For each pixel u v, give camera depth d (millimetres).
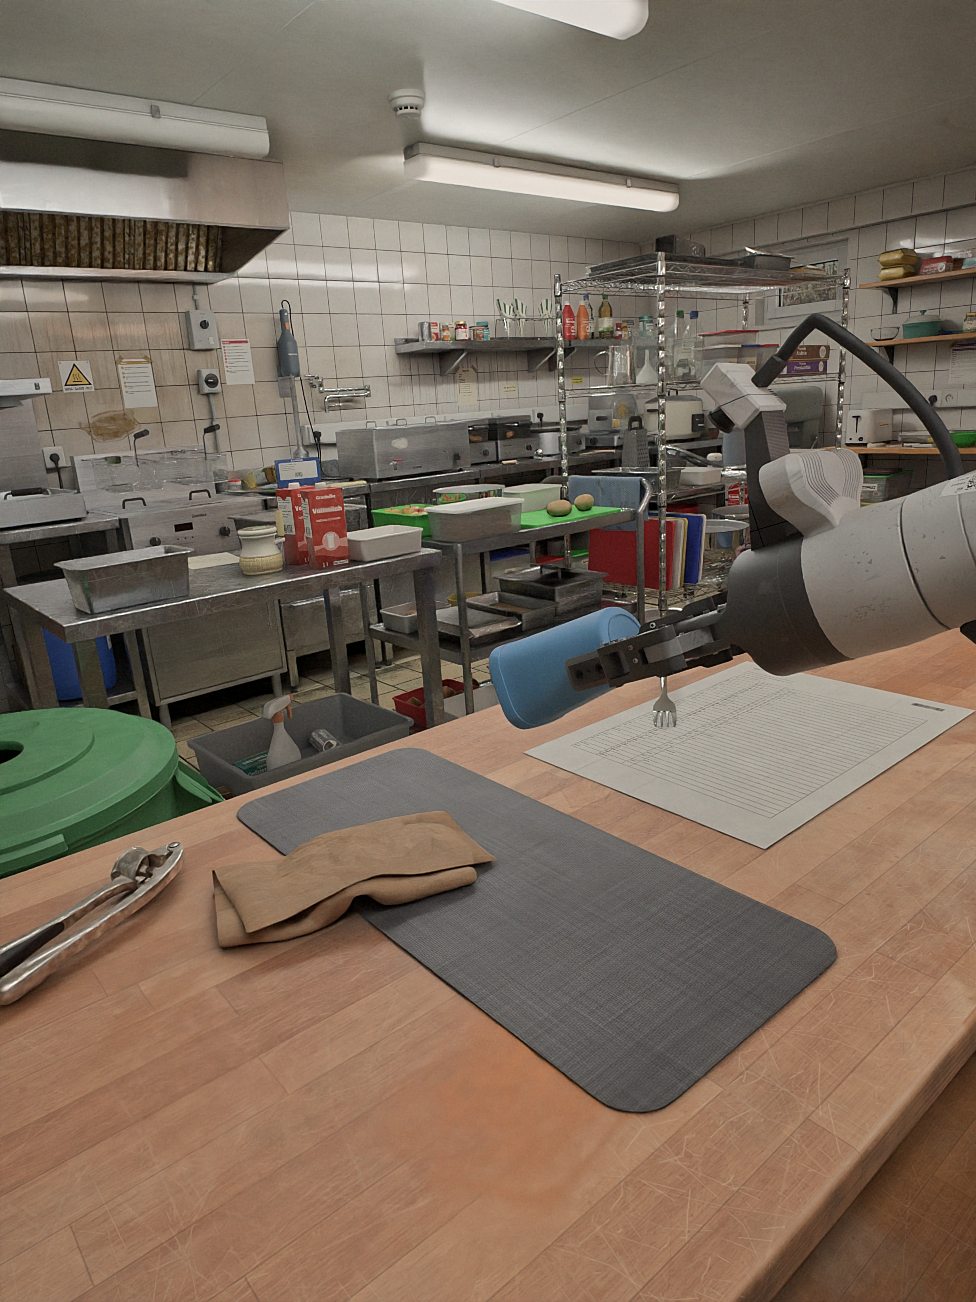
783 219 4878
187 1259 382
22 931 646
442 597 4326
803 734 907
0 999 552
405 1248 381
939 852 668
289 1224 396
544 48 2402
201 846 759
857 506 446
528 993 539
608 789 815
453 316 4834
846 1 2214
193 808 1454
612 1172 412
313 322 4300
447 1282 365
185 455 3817
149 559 1794
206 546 3443
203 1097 475
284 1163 429
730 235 5157
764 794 781
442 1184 412
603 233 5252
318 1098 469
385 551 2156
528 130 3134
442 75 2551
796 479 407
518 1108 454
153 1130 455
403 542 2186
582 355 5530
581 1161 419
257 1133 449
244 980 573
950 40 2517
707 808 762
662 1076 465
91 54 2226
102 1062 506
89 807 1190
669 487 2993
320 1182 417
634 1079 465
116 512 3387
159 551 1936
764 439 443
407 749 938
